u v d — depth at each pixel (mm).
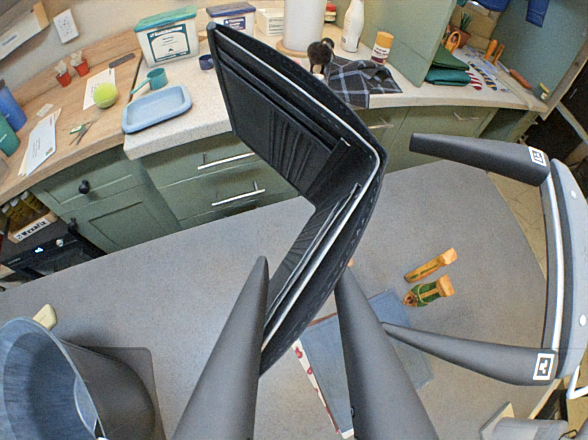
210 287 487
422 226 588
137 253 506
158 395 369
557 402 469
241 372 53
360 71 518
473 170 713
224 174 613
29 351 230
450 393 391
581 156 1531
